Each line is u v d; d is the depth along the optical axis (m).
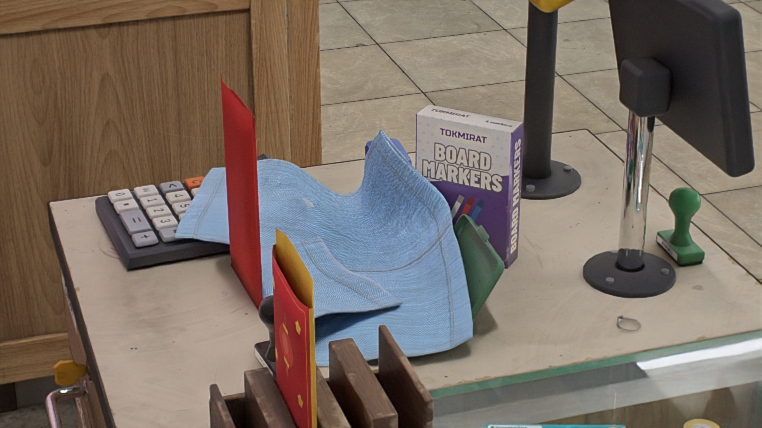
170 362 1.194
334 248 1.347
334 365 1.035
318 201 1.400
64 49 2.423
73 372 1.295
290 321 0.952
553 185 1.466
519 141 1.289
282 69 2.545
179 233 1.335
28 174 2.494
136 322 1.249
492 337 1.226
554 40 1.419
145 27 2.449
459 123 1.290
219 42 2.499
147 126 2.523
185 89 2.516
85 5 2.393
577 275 1.319
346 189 1.474
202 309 1.268
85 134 2.495
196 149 2.568
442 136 1.303
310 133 2.650
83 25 2.407
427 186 1.323
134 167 2.547
